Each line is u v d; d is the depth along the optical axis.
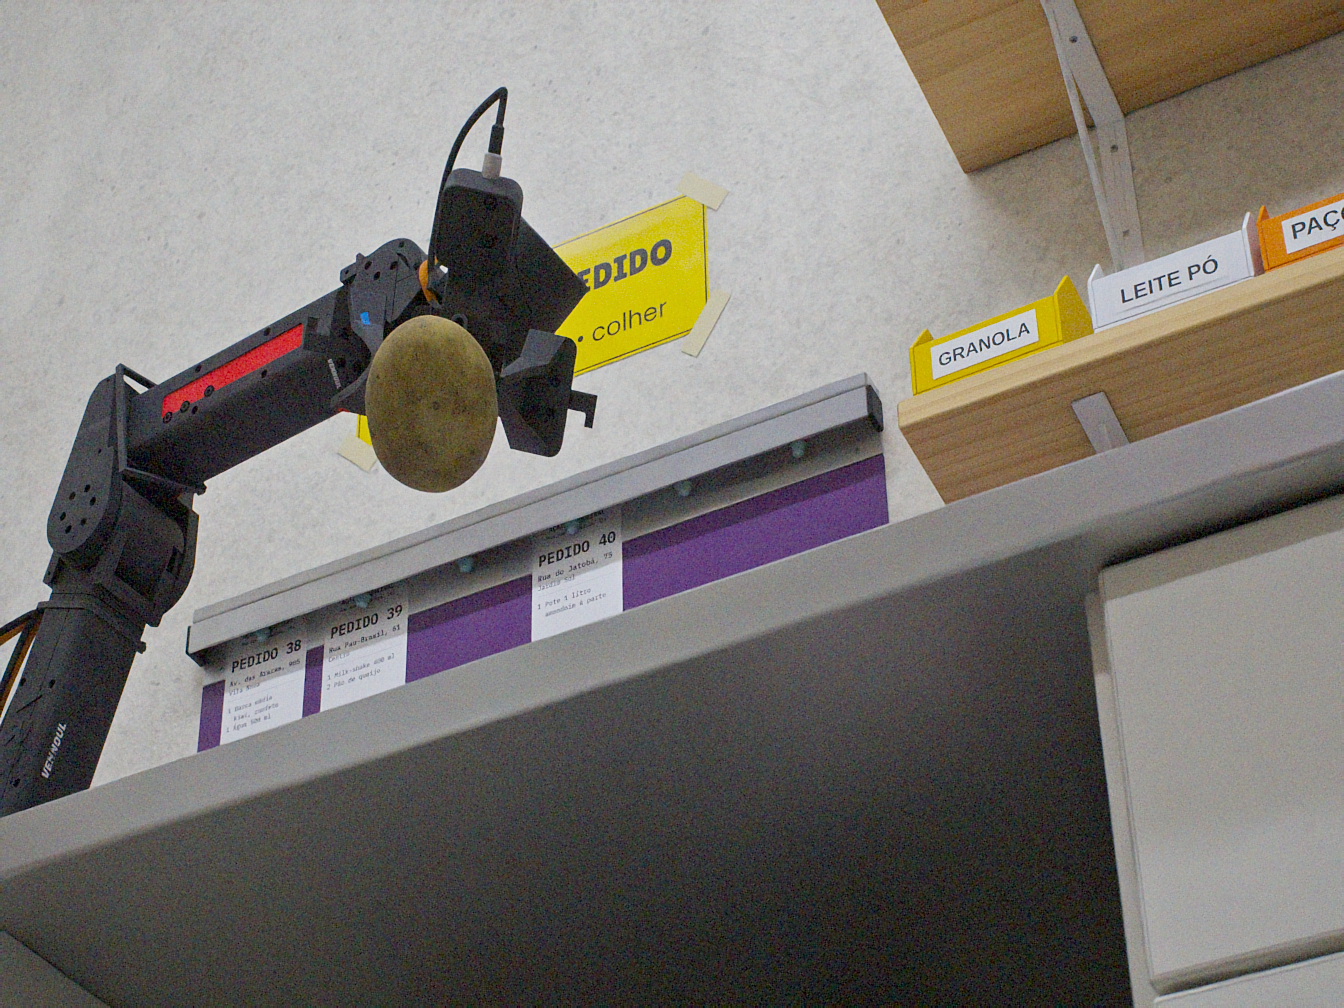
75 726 1.599
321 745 1.094
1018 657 1.028
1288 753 0.902
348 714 1.095
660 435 1.974
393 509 2.074
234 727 2.039
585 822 1.122
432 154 2.257
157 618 1.648
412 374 1.307
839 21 2.093
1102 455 0.973
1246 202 1.813
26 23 2.661
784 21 2.124
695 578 1.888
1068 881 1.171
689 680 1.036
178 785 1.123
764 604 1.016
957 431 1.610
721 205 2.059
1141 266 1.581
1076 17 1.820
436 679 1.080
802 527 1.862
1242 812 0.900
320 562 2.085
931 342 1.634
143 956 1.210
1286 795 0.895
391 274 1.557
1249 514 0.956
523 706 1.052
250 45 2.459
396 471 1.340
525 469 2.025
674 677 1.034
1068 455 1.631
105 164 2.480
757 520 1.885
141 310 2.349
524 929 1.197
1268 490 0.945
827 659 1.026
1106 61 1.858
